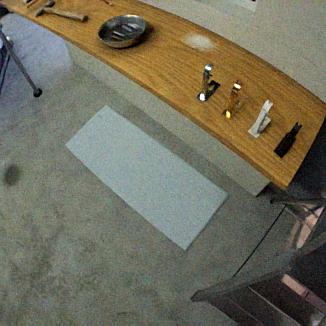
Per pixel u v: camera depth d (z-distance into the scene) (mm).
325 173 953
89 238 1356
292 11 463
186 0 679
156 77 647
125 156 1541
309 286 497
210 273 1242
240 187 1419
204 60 664
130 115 1659
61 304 1200
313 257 527
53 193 1476
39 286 1244
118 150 1560
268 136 559
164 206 1405
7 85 1912
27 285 1245
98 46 719
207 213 1372
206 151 1426
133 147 1561
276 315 791
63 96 1778
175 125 1469
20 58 2050
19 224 1404
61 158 1568
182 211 1387
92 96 1751
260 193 1396
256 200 1381
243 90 615
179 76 643
